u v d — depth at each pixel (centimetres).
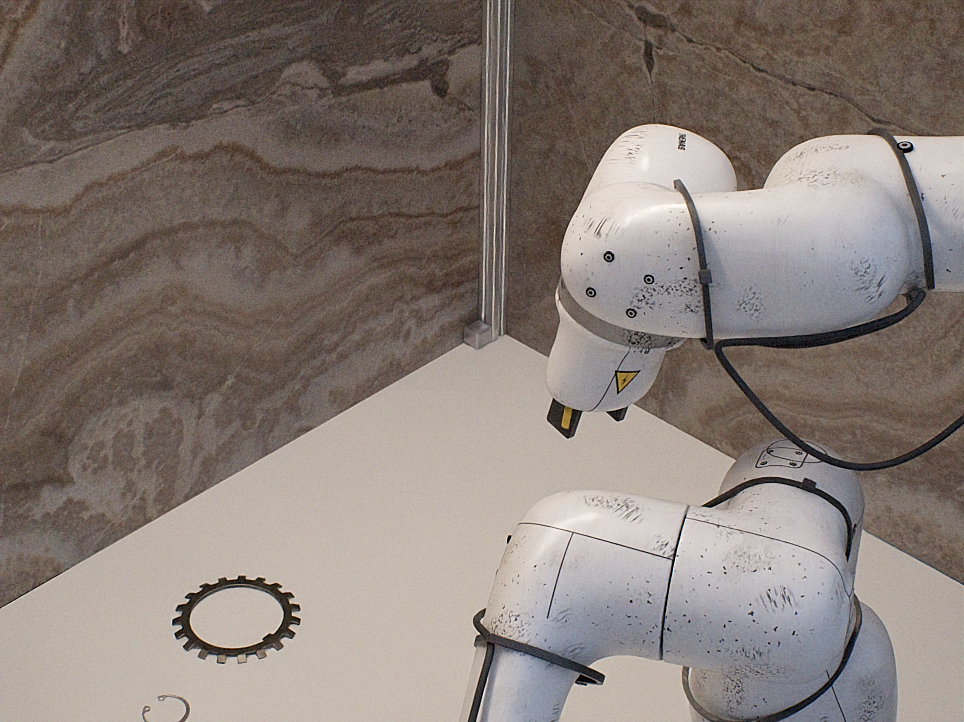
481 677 92.8
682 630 93.5
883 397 150.7
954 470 148.7
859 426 153.8
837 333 95.0
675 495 161.5
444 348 177.8
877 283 93.4
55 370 143.1
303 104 150.8
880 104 139.3
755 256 93.6
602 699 141.9
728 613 92.7
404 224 166.1
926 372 146.6
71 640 146.2
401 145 161.5
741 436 164.0
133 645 145.9
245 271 153.8
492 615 95.1
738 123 149.6
